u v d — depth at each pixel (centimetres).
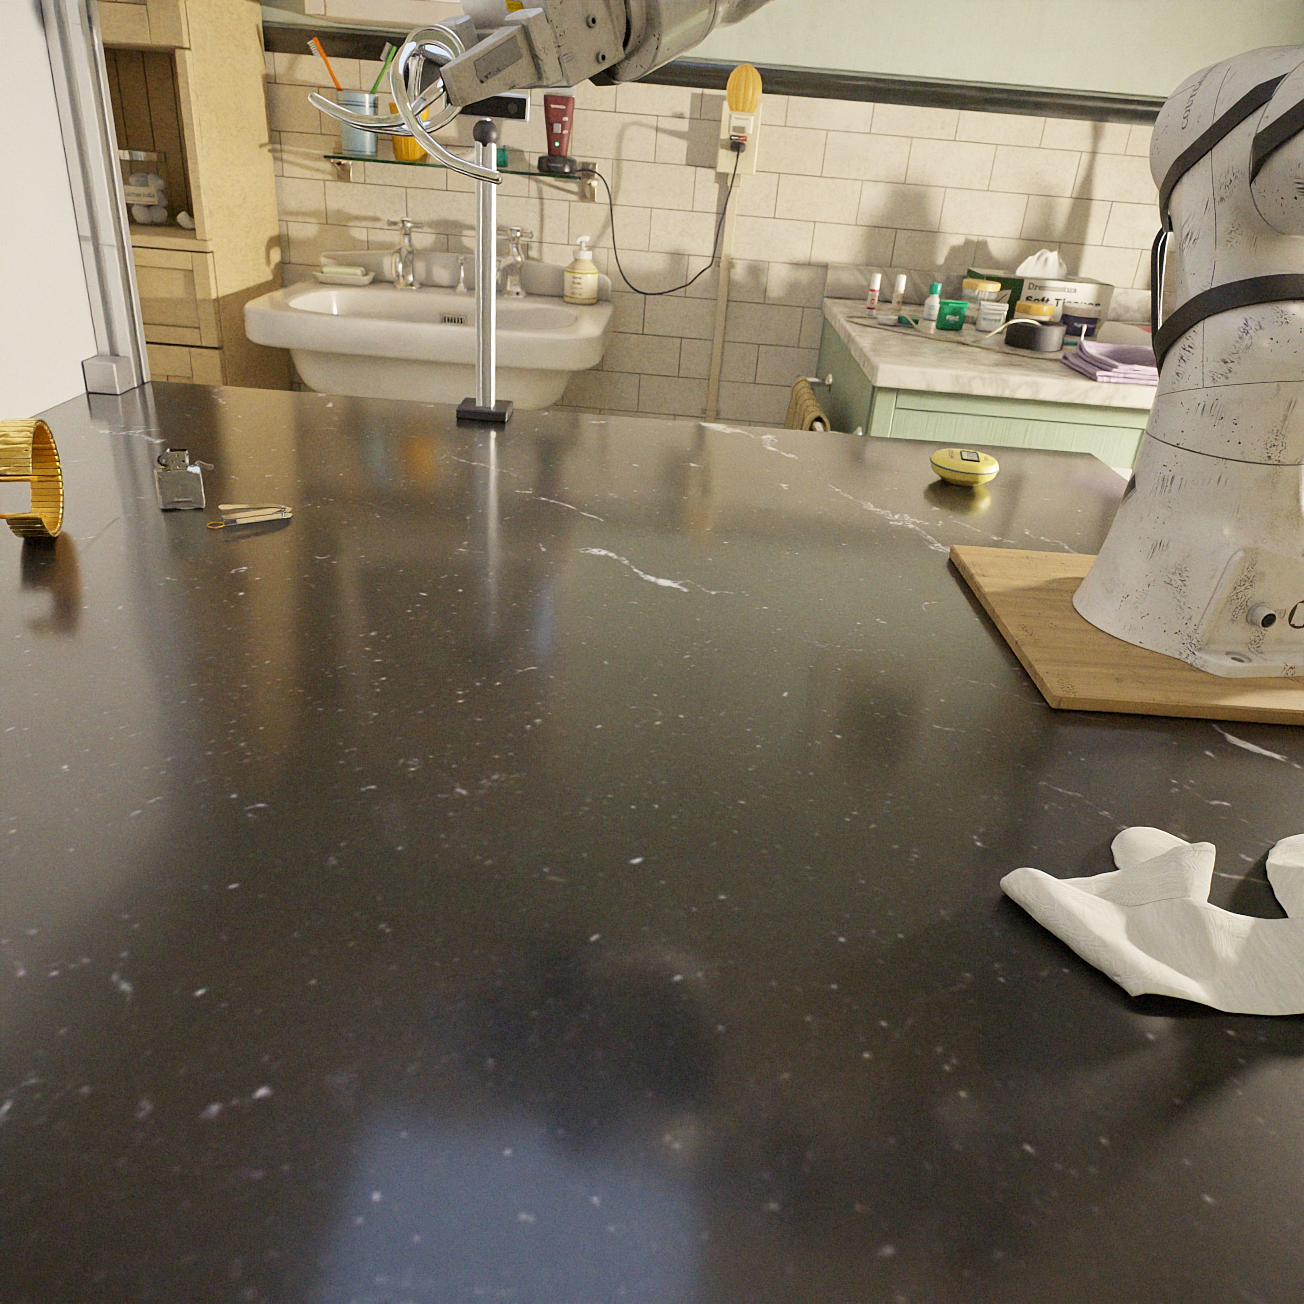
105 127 112.5
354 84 182.9
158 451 101.7
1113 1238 34.4
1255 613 71.5
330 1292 30.9
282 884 46.9
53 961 41.7
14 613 68.6
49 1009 39.6
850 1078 39.5
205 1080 37.2
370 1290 31.1
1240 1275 33.6
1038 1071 40.5
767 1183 35.3
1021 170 185.0
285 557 80.5
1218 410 68.1
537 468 106.1
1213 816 57.7
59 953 42.1
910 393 140.8
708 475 108.4
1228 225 67.3
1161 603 73.2
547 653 69.3
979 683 70.1
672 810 54.3
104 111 111.8
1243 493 69.3
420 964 43.1
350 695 62.4
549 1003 41.7
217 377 174.0
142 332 123.2
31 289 107.2
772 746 60.8
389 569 79.9
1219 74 67.3
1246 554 69.4
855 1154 36.5
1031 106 179.8
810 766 59.1
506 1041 39.9
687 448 117.1
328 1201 33.5
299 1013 40.3
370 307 186.8
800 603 80.0
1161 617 73.3
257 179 181.1
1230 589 70.3
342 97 175.1
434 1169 34.8
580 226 192.0
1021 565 87.8
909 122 182.3
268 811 51.6
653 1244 33.0
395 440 111.2
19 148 103.5
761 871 50.3
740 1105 38.0
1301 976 45.8
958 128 182.4
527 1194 34.2
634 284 196.2
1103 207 187.2
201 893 45.9
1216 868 53.3
